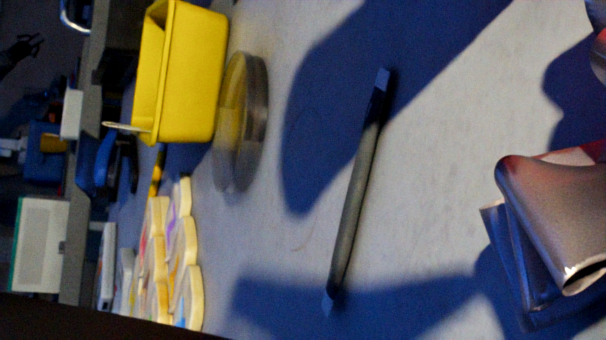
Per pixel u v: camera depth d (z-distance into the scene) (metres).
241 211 0.520
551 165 0.148
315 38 0.412
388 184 0.303
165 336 0.080
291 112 0.438
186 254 0.639
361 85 0.342
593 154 0.161
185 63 0.607
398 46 0.310
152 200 0.801
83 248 1.553
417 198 0.278
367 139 0.312
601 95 0.191
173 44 0.600
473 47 0.253
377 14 0.334
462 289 0.242
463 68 0.258
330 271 0.331
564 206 0.135
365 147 0.313
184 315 0.615
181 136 0.614
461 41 0.261
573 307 0.172
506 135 0.229
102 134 6.110
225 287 0.537
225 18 0.622
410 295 0.275
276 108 0.468
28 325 0.074
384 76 0.308
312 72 0.410
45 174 3.482
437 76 0.275
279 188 0.442
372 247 0.311
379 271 0.302
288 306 0.402
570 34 0.206
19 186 3.812
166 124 0.605
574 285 0.131
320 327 0.355
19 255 1.611
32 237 1.620
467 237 0.243
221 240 0.566
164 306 0.684
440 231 0.260
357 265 0.323
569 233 0.131
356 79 0.349
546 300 0.151
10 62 3.692
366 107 0.334
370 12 0.342
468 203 0.245
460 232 0.247
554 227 0.132
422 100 0.284
